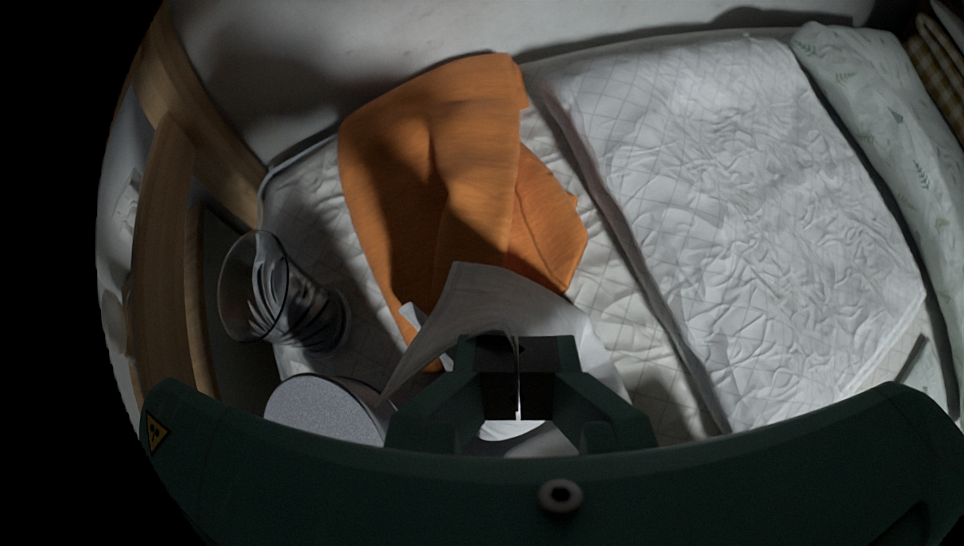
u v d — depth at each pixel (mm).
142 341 97
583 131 329
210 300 324
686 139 339
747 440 57
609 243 344
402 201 332
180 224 194
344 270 313
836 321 299
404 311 269
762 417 246
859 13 677
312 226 325
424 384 283
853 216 356
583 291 326
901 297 315
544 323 175
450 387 77
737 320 272
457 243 291
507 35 459
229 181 312
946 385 302
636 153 317
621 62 364
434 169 348
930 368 297
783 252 332
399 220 326
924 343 317
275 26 254
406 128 345
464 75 384
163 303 144
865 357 286
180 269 183
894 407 56
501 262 286
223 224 409
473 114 347
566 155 377
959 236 296
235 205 347
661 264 297
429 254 317
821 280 321
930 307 349
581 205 356
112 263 192
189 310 281
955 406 288
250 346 394
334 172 349
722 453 54
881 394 62
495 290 236
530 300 215
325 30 306
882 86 354
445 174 308
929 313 345
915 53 557
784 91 413
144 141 185
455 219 294
